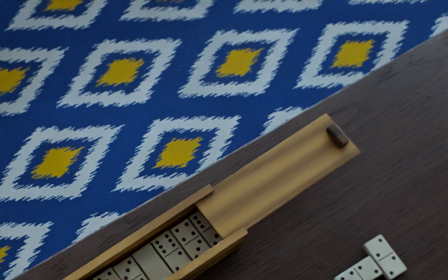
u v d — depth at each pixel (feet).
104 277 2.063
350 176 2.276
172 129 3.959
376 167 2.287
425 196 2.252
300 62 4.108
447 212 2.234
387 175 2.277
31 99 4.024
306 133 2.153
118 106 4.009
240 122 3.975
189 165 3.885
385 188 2.262
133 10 4.229
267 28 4.187
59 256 2.184
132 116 3.987
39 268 2.171
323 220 2.224
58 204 3.806
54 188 3.838
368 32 4.178
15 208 3.798
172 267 2.101
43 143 3.930
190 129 3.960
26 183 3.848
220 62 4.107
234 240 2.022
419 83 2.392
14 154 3.907
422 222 2.222
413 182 2.269
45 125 3.968
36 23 4.198
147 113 3.994
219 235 2.045
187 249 2.120
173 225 2.190
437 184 2.266
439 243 2.199
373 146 2.312
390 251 2.162
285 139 2.321
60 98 4.026
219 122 3.975
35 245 3.727
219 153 3.909
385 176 2.276
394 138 2.322
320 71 4.087
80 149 3.917
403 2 4.250
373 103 2.366
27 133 3.951
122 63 4.105
